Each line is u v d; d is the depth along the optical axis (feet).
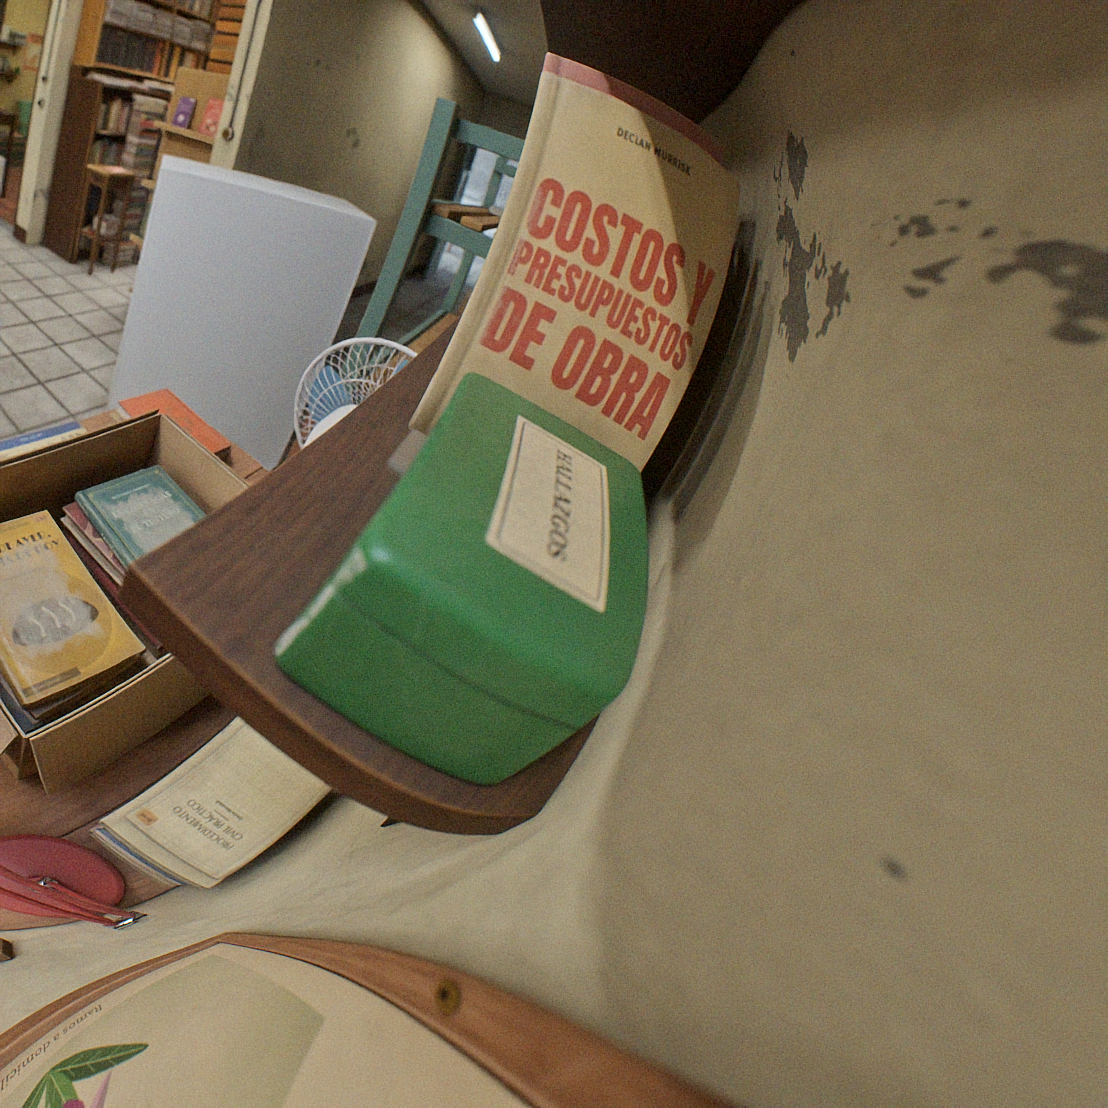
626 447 0.505
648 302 0.482
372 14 9.336
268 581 0.492
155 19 11.910
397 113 12.160
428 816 0.183
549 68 0.700
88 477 2.092
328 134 9.991
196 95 9.102
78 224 12.974
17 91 24.029
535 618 0.234
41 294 11.091
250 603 0.461
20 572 1.502
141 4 11.435
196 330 6.209
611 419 0.534
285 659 0.372
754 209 0.315
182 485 2.170
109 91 13.311
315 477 0.676
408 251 2.481
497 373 0.699
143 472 2.097
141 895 0.609
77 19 11.655
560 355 0.611
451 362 0.764
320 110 9.396
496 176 4.213
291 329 6.106
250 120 8.044
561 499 0.371
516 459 0.437
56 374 8.358
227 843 0.641
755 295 0.293
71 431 2.996
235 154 8.166
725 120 0.503
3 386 7.718
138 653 1.348
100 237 12.427
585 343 0.576
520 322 0.665
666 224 0.444
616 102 0.485
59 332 9.701
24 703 1.066
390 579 0.297
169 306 6.115
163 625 0.457
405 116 12.644
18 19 22.223
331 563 0.524
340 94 9.687
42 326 9.776
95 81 11.495
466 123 2.227
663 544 0.387
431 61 12.641
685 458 0.471
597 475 0.412
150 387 6.578
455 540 0.322
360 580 0.315
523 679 0.200
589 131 0.534
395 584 0.293
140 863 0.727
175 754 1.346
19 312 10.103
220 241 5.757
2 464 1.747
